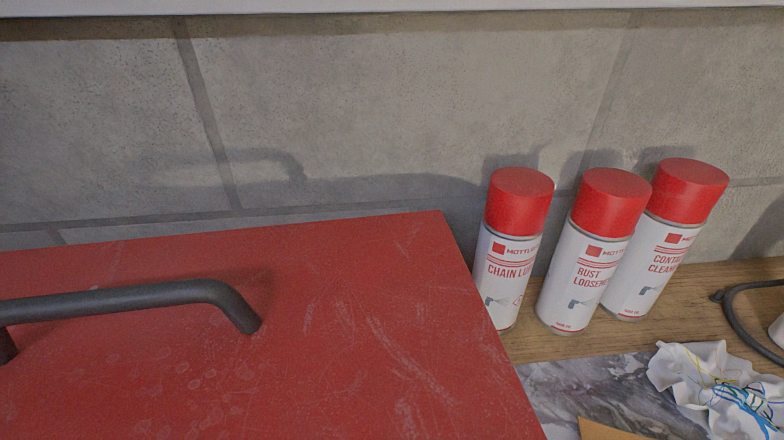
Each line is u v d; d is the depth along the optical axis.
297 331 0.225
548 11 0.321
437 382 0.198
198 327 0.227
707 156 0.433
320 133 0.363
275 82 0.330
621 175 0.358
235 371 0.203
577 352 0.425
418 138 0.378
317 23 0.305
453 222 0.450
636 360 0.416
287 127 0.355
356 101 0.348
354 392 0.194
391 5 0.277
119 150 0.350
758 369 0.408
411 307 0.240
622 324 0.457
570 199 0.449
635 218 0.342
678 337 0.442
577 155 0.412
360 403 0.189
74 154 0.348
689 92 0.381
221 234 0.302
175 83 0.320
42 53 0.296
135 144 0.349
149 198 0.384
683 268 0.538
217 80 0.323
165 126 0.342
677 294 0.497
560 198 0.447
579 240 0.369
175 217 0.403
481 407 0.187
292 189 0.397
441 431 0.178
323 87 0.337
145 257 0.279
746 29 0.348
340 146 0.373
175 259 0.278
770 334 0.439
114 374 0.202
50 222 0.390
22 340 0.220
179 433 0.177
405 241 0.295
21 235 0.394
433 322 0.230
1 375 0.202
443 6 0.281
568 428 0.357
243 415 0.184
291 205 0.409
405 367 0.205
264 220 0.417
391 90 0.345
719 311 0.474
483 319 0.232
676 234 0.377
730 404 0.361
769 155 0.442
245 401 0.190
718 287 0.508
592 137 0.402
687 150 0.425
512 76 0.350
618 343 0.435
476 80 0.349
